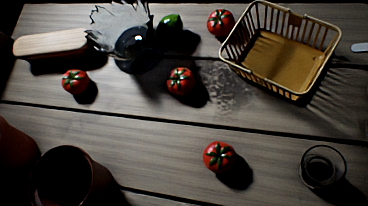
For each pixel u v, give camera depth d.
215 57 0.636
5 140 0.550
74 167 0.589
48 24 0.783
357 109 0.532
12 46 0.787
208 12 0.677
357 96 0.539
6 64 0.770
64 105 0.684
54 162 0.544
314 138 0.545
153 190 0.569
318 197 0.500
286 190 0.515
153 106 0.630
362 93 0.539
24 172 0.633
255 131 0.574
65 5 0.792
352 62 0.562
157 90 0.640
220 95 0.602
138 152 0.603
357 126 0.522
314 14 0.614
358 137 0.516
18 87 0.735
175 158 0.580
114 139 0.625
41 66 0.740
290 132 0.546
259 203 0.518
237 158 0.552
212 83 0.615
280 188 0.518
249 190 0.529
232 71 0.614
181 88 0.585
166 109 0.620
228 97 0.596
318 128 0.537
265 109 0.571
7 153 0.554
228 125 0.578
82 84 0.654
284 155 0.535
